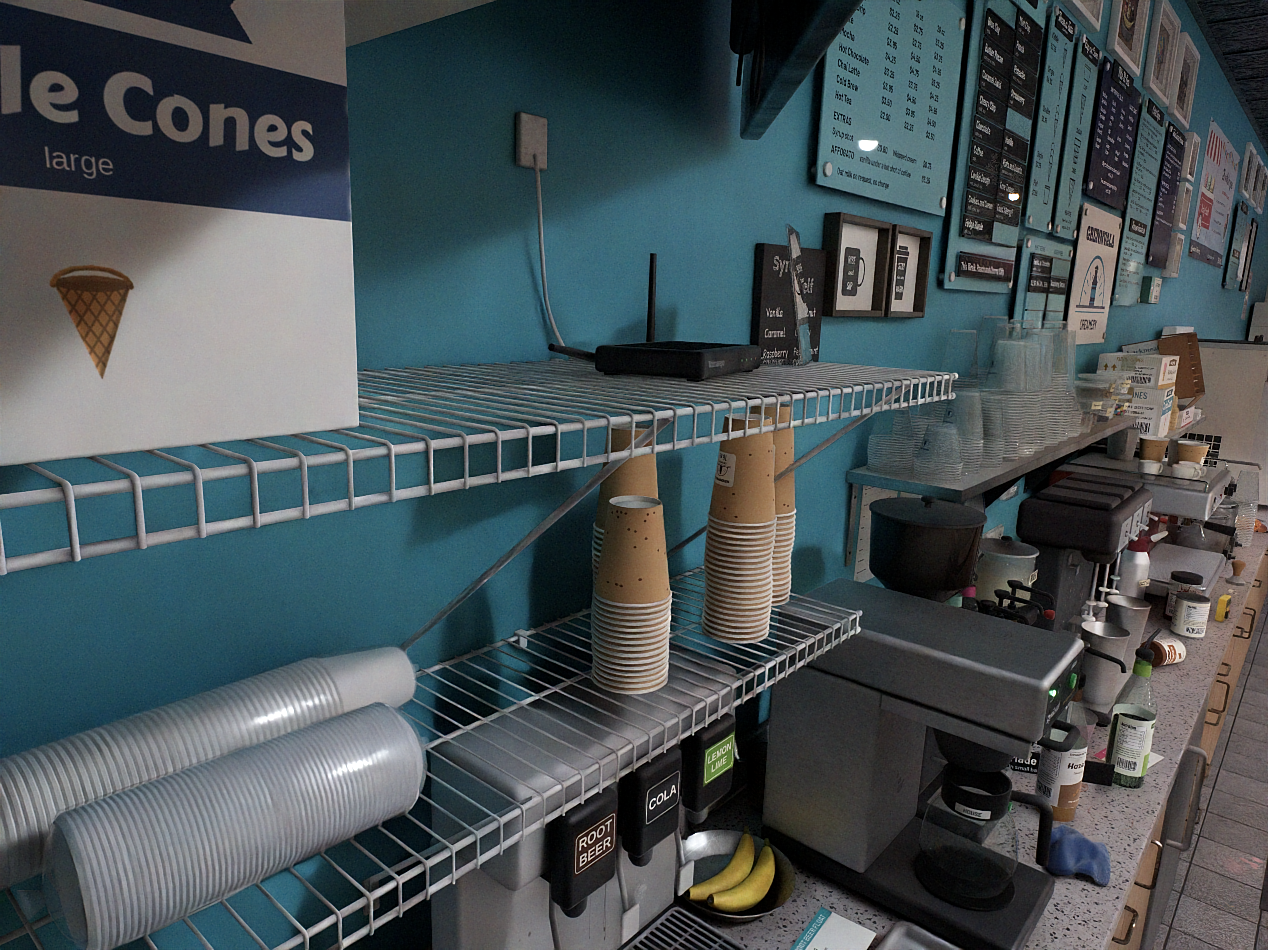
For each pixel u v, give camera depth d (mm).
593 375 898
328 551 881
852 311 1626
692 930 1196
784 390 804
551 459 1111
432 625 909
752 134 1218
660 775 953
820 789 1344
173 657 776
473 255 961
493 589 1069
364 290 863
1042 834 1247
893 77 1619
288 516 414
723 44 1246
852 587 1447
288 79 426
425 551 977
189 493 763
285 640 859
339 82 448
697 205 1261
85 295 371
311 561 867
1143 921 2040
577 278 1094
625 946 1171
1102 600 2046
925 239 1864
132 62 371
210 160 403
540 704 996
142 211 383
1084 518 1860
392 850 1012
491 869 858
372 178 850
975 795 1239
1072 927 1283
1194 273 4988
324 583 883
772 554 1098
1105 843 1490
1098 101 2742
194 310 408
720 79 1254
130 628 743
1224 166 5162
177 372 407
